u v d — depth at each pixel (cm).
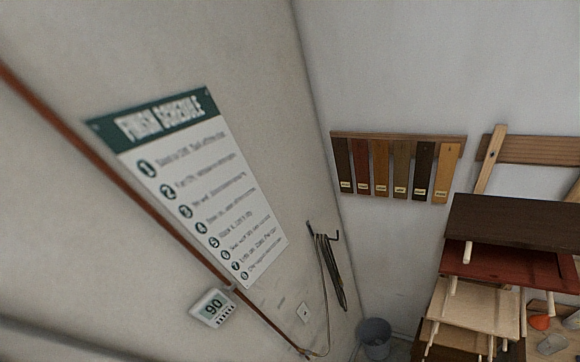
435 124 66.5
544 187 71.3
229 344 64.5
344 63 61.5
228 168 50.8
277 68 56.2
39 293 30.8
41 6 25.8
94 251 34.7
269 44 52.6
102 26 30.0
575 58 48.9
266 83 54.4
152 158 38.1
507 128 62.2
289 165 68.5
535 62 51.1
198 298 52.3
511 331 91.0
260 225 63.6
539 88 54.1
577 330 111.4
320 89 68.3
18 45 25.1
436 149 70.5
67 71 28.4
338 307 137.0
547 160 64.5
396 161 75.4
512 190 75.0
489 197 69.0
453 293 68.8
